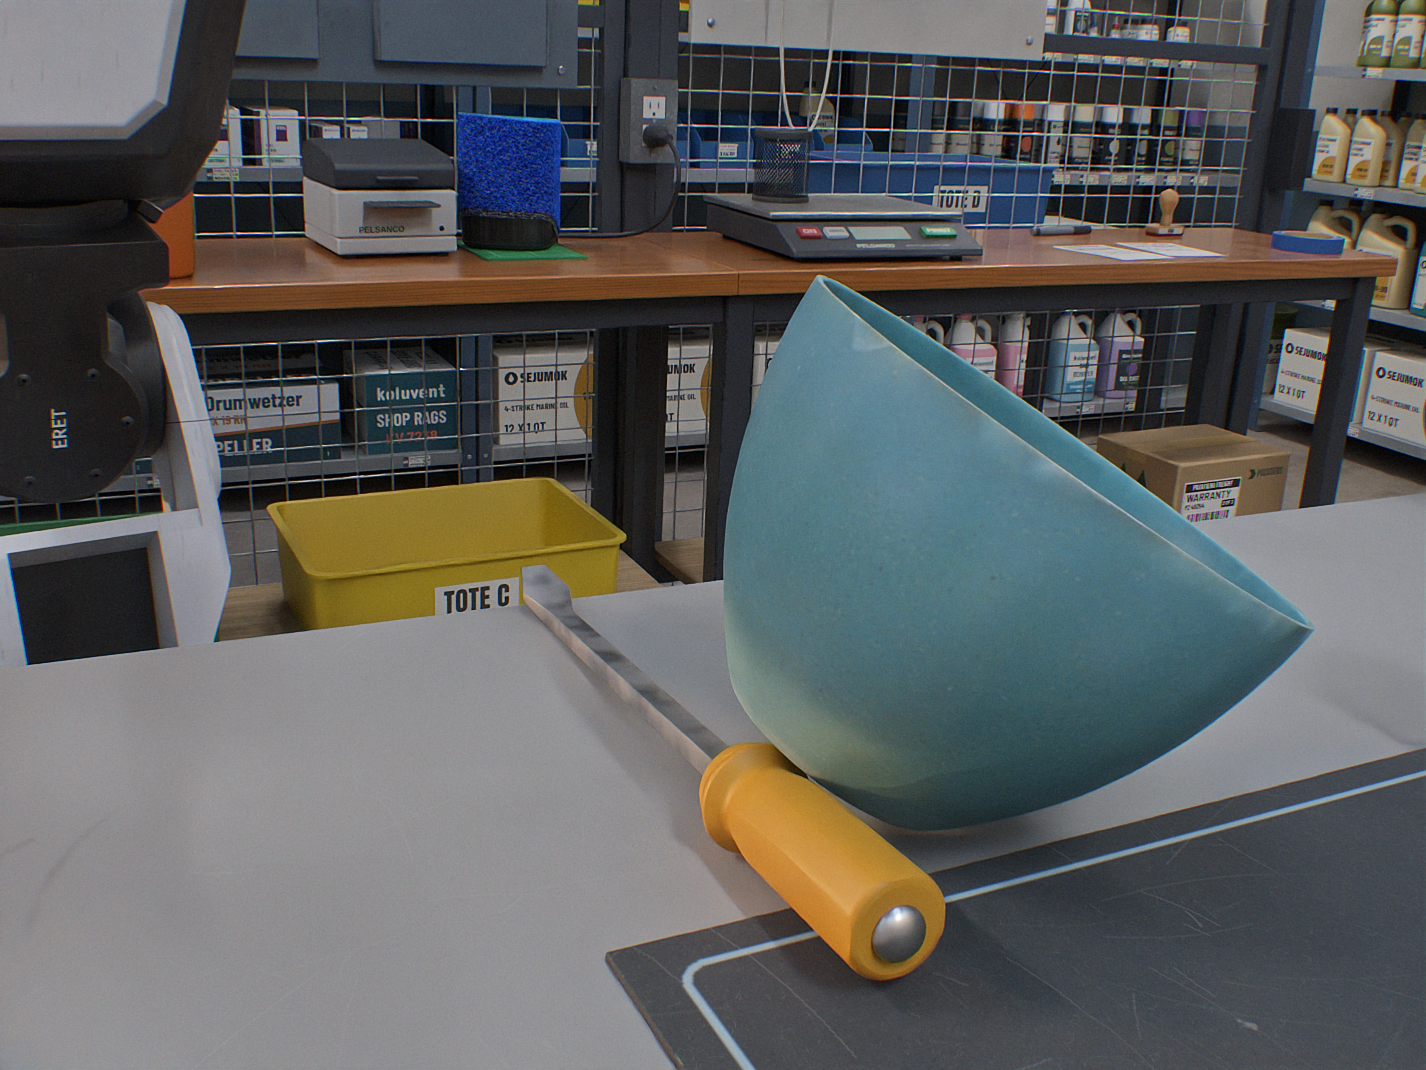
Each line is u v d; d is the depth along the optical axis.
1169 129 4.453
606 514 2.236
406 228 1.718
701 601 0.631
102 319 0.799
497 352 3.810
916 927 0.354
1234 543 0.742
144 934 0.380
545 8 1.922
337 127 3.400
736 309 1.778
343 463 3.636
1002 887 0.415
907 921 0.353
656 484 2.148
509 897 0.405
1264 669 0.385
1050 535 0.347
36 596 0.826
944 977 0.373
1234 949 0.390
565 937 0.387
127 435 0.838
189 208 1.501
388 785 0.463
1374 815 0.465
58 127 0.714
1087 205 4.946
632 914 0.399
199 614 0.839
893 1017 0.356
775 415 0.401
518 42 1.921
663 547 2.204
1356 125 4.413
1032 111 4.227
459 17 1.878
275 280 1.535
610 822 0.447
